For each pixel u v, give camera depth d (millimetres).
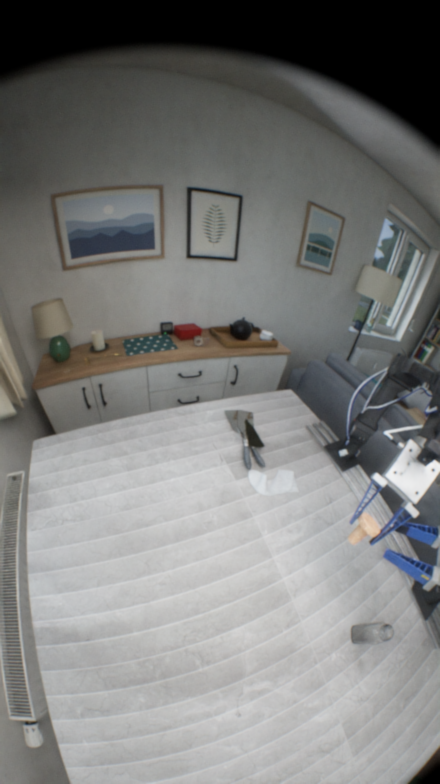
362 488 632
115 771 201
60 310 941
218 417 866
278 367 1374
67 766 196
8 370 708
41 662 363
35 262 852
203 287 1221
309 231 909
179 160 567
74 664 371
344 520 577
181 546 566
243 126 395
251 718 280
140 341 1297
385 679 257
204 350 1215
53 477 702
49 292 1015
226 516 615
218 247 1004
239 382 1410
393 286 928
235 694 324
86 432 826
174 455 753
